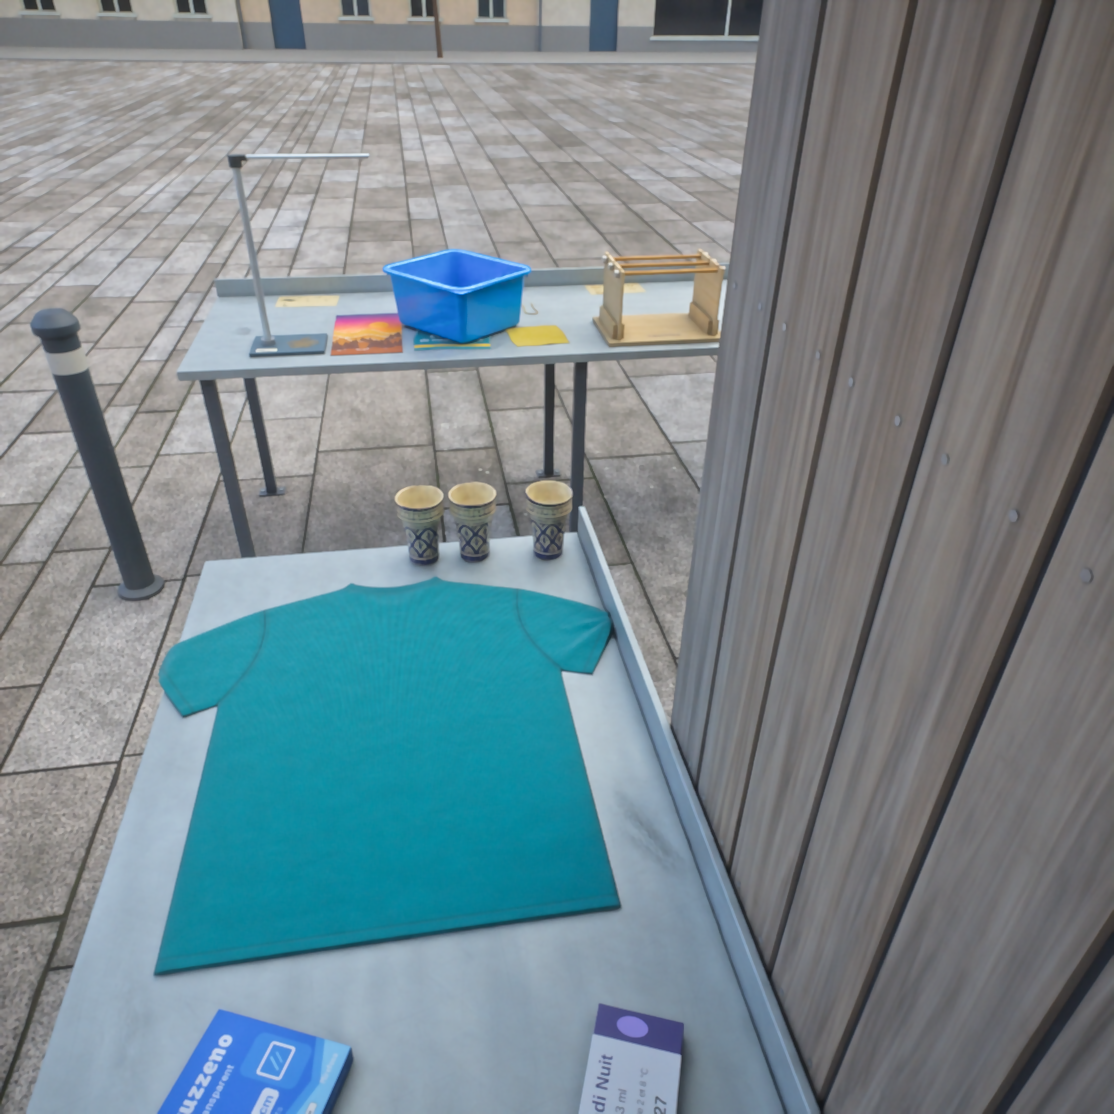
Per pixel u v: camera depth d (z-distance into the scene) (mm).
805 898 769
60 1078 839
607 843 1075
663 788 1151
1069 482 416
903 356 544
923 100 504
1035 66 422
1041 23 413
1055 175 408
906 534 557
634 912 995
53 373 2369
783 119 686
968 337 480
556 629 1430
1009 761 475
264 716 1251
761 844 868
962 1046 544
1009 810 478
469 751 1197
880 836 625
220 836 1072
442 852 1056
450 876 1027
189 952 943
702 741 1042
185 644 1384
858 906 669
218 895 1003
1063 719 431
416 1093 829
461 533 1575
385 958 944
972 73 460
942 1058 569
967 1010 535
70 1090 830
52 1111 815
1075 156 395
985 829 501
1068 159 399
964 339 483
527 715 1258
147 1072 844
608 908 996
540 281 3145
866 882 652
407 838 1072
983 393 471
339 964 938
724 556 906
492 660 1362
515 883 1020
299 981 921
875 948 647
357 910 988
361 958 944
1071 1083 449
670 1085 815
